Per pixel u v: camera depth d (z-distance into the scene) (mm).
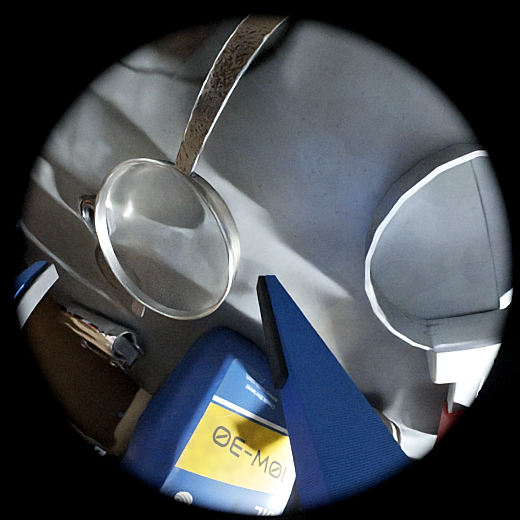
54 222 184
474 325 82
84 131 113
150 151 106
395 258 91
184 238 126
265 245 112
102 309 247
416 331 93
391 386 136
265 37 52
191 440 101
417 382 126
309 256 106
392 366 126
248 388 136
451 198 71
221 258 117
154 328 215
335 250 99
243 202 103
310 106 72
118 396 362
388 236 87
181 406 110
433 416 139
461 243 77
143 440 98
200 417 111
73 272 225
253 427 124
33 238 231
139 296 113
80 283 233
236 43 54
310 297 120
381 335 116
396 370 126
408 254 88
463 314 92
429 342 88
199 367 130
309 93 70
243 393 132
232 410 122
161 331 213
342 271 104
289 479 122
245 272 127
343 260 101
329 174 83
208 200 75
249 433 121
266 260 117
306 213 95
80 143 119
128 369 243
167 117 93
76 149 123
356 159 77
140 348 248
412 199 76
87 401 319
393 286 98
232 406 123
